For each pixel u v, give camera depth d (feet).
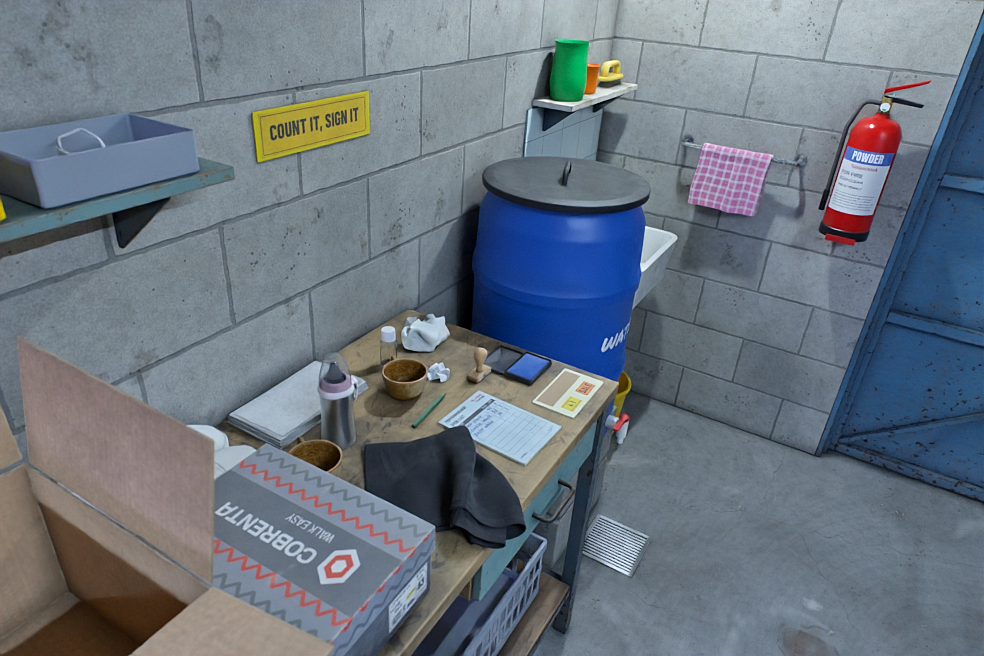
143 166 2.903
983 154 7.109
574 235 5.510
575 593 6.853
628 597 6.849
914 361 8.247
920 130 7.034
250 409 4.479
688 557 7.359
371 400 4.772
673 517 7.878
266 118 4.048
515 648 5.523
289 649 2.058
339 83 4.499
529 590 6.002
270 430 4.309
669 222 8.817
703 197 8.175
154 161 2.940
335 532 3.112
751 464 8.808
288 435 4.290
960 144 7.176
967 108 6.945
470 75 5.812
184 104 3.572
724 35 7.632
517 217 5.630
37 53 2.909
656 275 8.142
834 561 7.435
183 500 2.335
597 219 5.535
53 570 3.125
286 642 2.084
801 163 7.716
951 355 8.011
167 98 3.479
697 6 7.659
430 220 5.946
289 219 4.473
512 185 5.749
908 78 6.916
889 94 7.051
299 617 2.711
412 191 5.582
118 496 2.550
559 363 5.355
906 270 7.904
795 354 8.636
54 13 2.920
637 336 9.730
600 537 7.521
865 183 6.990
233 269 4.189
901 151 7.192
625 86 7.974
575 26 7.271
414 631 3.178
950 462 8.492
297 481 3.391
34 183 2.574
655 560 7.294
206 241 3.952
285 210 4.418
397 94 5.048
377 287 5.558
